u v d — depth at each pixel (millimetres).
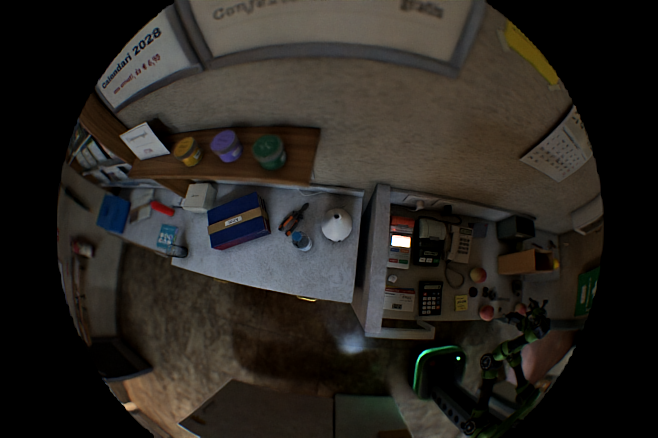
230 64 273
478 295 724
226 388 1061
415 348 1391
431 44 199
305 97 375
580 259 493
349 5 162
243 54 253
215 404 820
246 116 445
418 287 752
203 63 266
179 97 351
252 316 1513
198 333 1456
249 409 886
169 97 343
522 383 429
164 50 187
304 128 468
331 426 834
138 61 172
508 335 1323
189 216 838
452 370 1093
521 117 257
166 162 464
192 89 334
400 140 469
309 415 940
